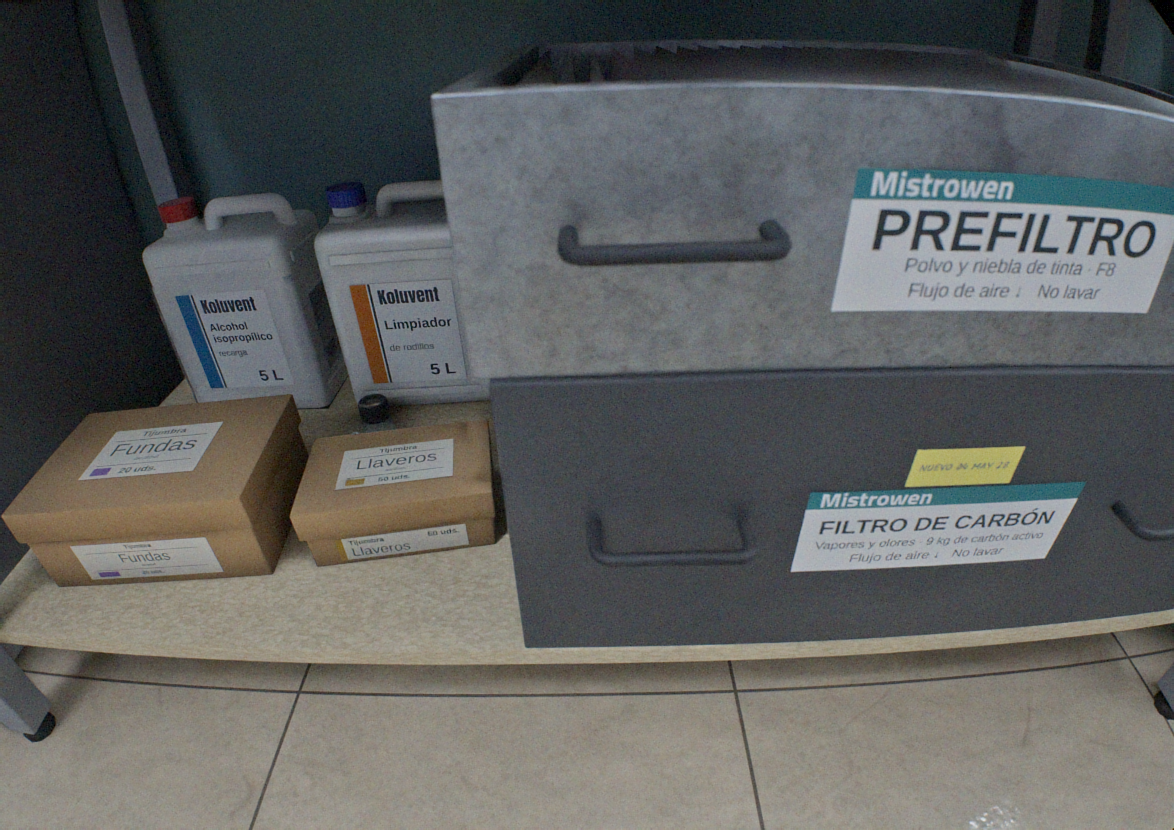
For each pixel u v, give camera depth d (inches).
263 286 27.58
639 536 16.48
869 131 10.75
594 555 15.22
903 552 16.76
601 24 30.07
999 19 28.92
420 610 20.86
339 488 22.03
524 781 21.23
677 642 19.17
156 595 21.58
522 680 24.60
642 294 12.69
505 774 21.46
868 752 21.36
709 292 12.65
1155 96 17.51
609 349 13.44
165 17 29.28
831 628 18.76
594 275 12.46
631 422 14.32
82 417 30.78
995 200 11.35
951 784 20.05
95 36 29.50
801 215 11.70
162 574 21.85
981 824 18.78
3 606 21.00
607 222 11.84
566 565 17.17
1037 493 15.49
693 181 11.37
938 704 22.65
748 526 15.72
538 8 29.66
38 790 20.22
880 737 21.79
